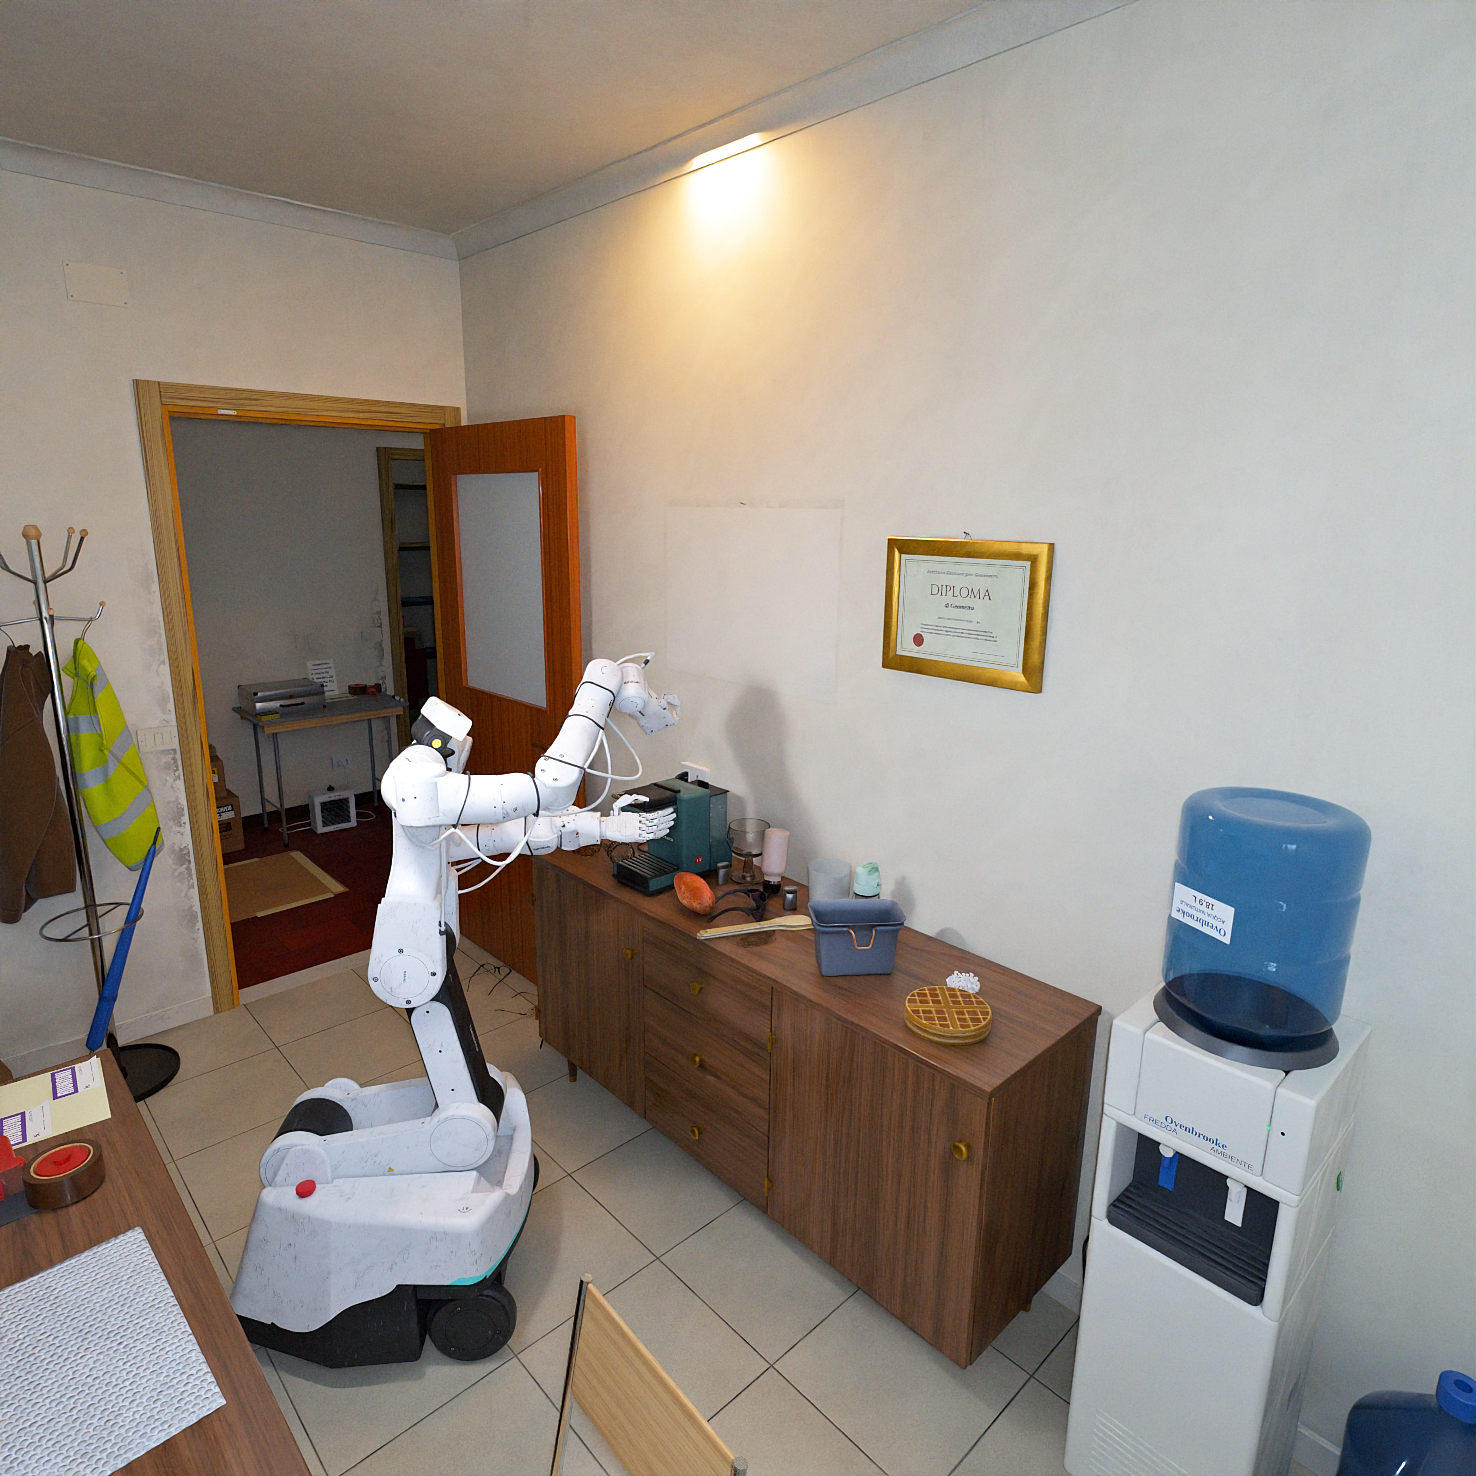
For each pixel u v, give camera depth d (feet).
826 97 7.080
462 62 6.786
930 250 6.696
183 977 10.766
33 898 9.049
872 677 7.668
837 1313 7.060
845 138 7.089
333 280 10.578
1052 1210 6.564
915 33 6.278
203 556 16.000
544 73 6.945
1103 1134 5.313
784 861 8.208
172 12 6.137
